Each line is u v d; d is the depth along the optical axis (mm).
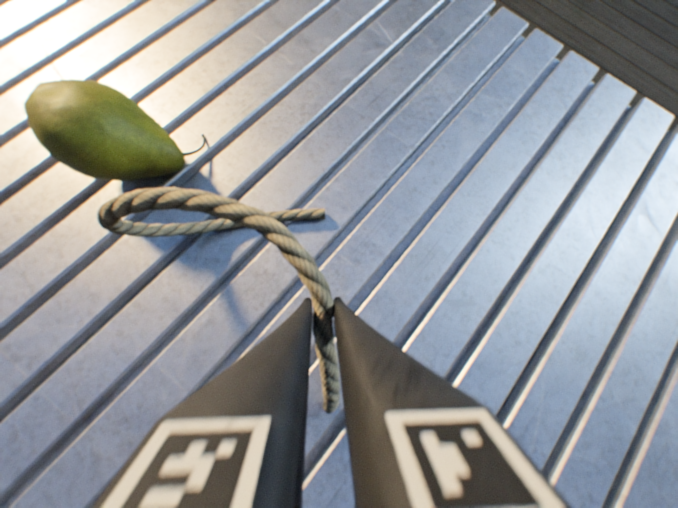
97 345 185
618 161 249
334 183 226
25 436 169
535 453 185
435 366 195
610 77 274
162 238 206
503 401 192
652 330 211
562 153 248
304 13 271
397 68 260
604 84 272
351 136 238
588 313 211
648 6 1470
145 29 254
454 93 257
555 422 190
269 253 208
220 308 196
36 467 172
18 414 172
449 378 205
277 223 101
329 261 209
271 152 230
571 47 1359
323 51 260
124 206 106
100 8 256
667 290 220
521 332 205
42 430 171
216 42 260
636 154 252
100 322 196
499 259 218
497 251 220
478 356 198
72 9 254
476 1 290
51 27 248
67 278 201
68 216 205
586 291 216
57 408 174
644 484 184
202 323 192
